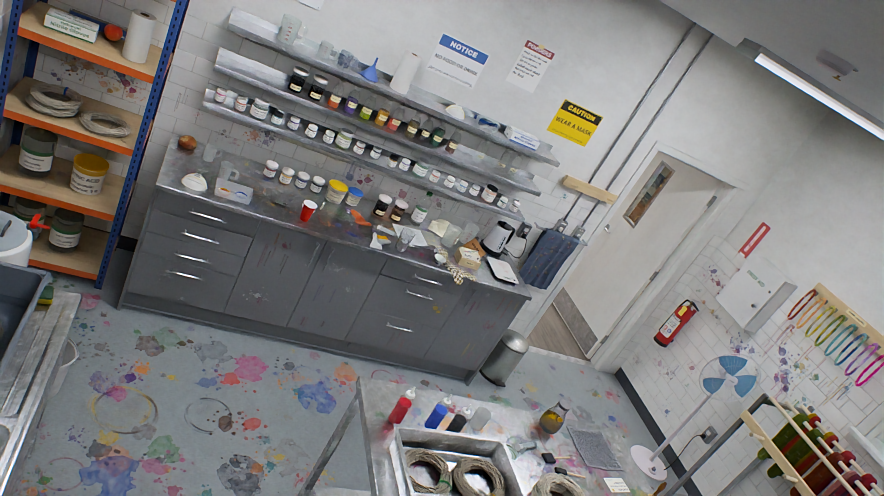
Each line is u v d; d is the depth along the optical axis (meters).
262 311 3.825
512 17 3.758
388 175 4.167
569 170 4.462
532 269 4.792
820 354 4.209
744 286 4.699
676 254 5.275
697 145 4.582
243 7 3.408
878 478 3.705
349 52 3.666
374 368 4.265
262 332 3.997
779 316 4.547
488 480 2.558
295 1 3.448
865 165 4.304
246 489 3.051
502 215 4.549
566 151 4.368
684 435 4.979
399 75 3.657
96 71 3.424
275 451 3.316
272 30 3.497
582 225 4.737
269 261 3.636
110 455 2.865
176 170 3.385
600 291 5.892
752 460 4.423
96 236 3.878
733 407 4.669
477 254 4.140
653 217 5.545
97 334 3.393
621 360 5.750
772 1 1.552
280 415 3.534
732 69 4.287
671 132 4.468
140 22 3.010
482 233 4.601
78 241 3.665
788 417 3.826
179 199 3.303
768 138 4.687
